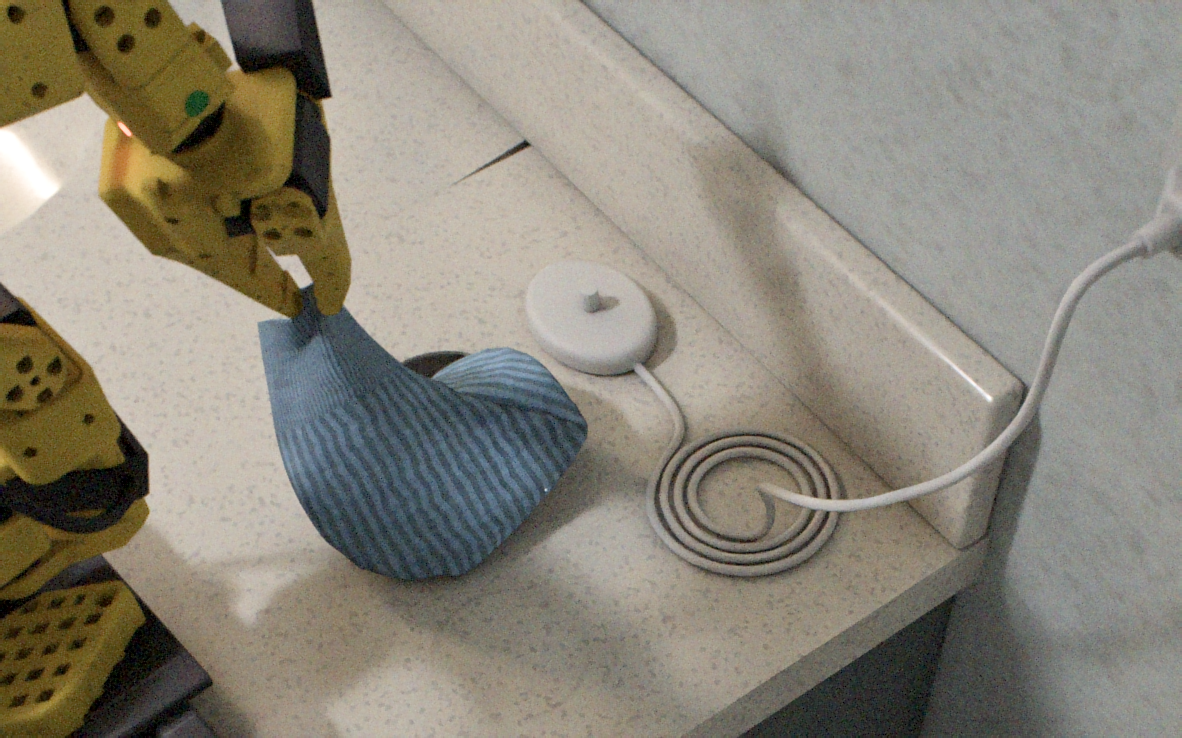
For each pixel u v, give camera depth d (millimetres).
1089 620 606
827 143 577
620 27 655
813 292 605
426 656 603
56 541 538
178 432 661
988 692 706
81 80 409
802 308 619
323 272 533
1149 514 539
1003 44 473
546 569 623
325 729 587
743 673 597
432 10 755
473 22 725
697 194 639
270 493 644
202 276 708
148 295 702
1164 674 584
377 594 618
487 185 736
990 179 512
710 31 601
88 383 478
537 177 738
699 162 623
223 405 669
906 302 571
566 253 713
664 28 627
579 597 616
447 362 666
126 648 551
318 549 629
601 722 587
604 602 615
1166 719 599
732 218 626
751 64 590
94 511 536
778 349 654
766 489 573
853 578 619
